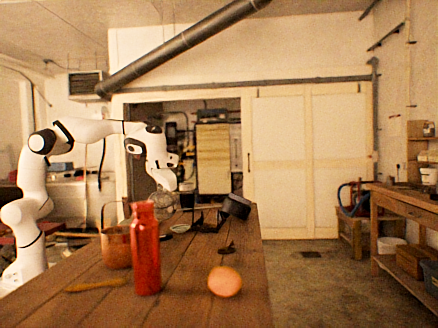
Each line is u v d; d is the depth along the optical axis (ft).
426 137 8.150
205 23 10.136
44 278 3.201
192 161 18.468
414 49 9.685
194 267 3.372
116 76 12.416
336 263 10.454
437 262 7.064
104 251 3.379
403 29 10.319
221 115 17.915
